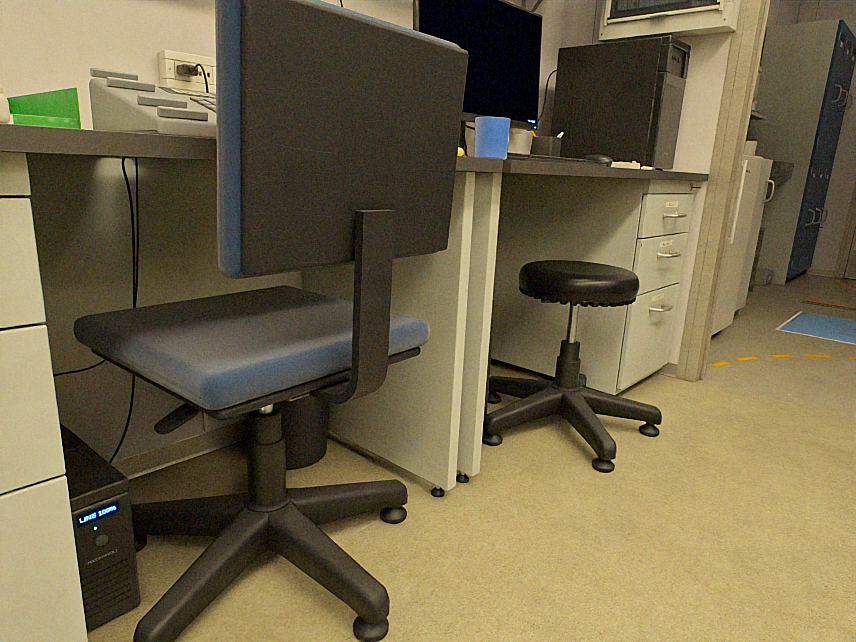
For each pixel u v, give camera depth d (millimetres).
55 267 1108
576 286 1468
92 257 1152
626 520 1273
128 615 948
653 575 1101
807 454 1624
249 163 623
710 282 2062
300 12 621
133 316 955
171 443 1406
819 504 1372
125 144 616
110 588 917
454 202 1152
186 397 741
